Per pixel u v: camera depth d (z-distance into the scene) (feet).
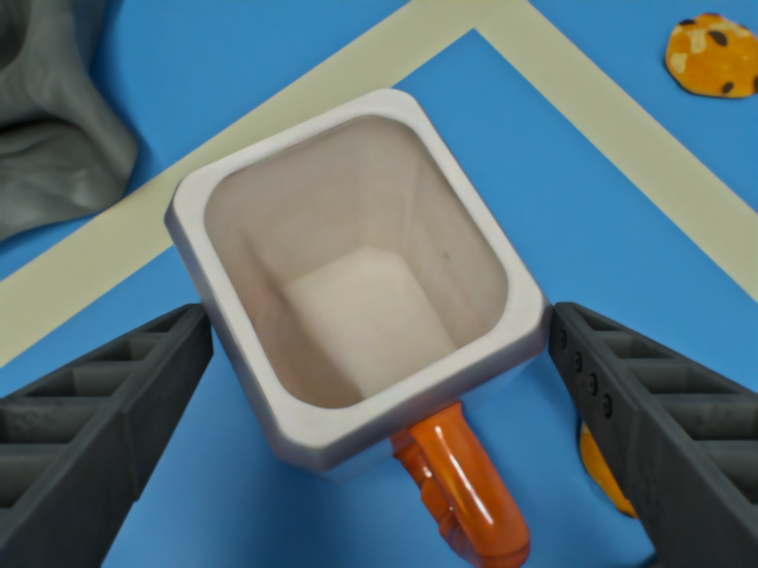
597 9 1.047
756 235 0.918
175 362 0.434
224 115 0.969
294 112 0.972
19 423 0.356
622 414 0.370
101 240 0.897
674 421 0.332
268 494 0.791
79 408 0.353
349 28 1.026
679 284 0.892
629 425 0.360
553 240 0.911
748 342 0.866
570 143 0.964
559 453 0.814
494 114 0.978
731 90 0.969
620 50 1.021
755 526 0.253
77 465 0.302
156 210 0.914
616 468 0.380
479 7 1.043
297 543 0.774
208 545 0.771
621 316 0.875
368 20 1.032
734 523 0.261
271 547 0.772
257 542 0.773
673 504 0.314
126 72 0.991
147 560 0.765
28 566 0.261
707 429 0.358
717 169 0.953
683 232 0.918
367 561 0.768
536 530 0.783
